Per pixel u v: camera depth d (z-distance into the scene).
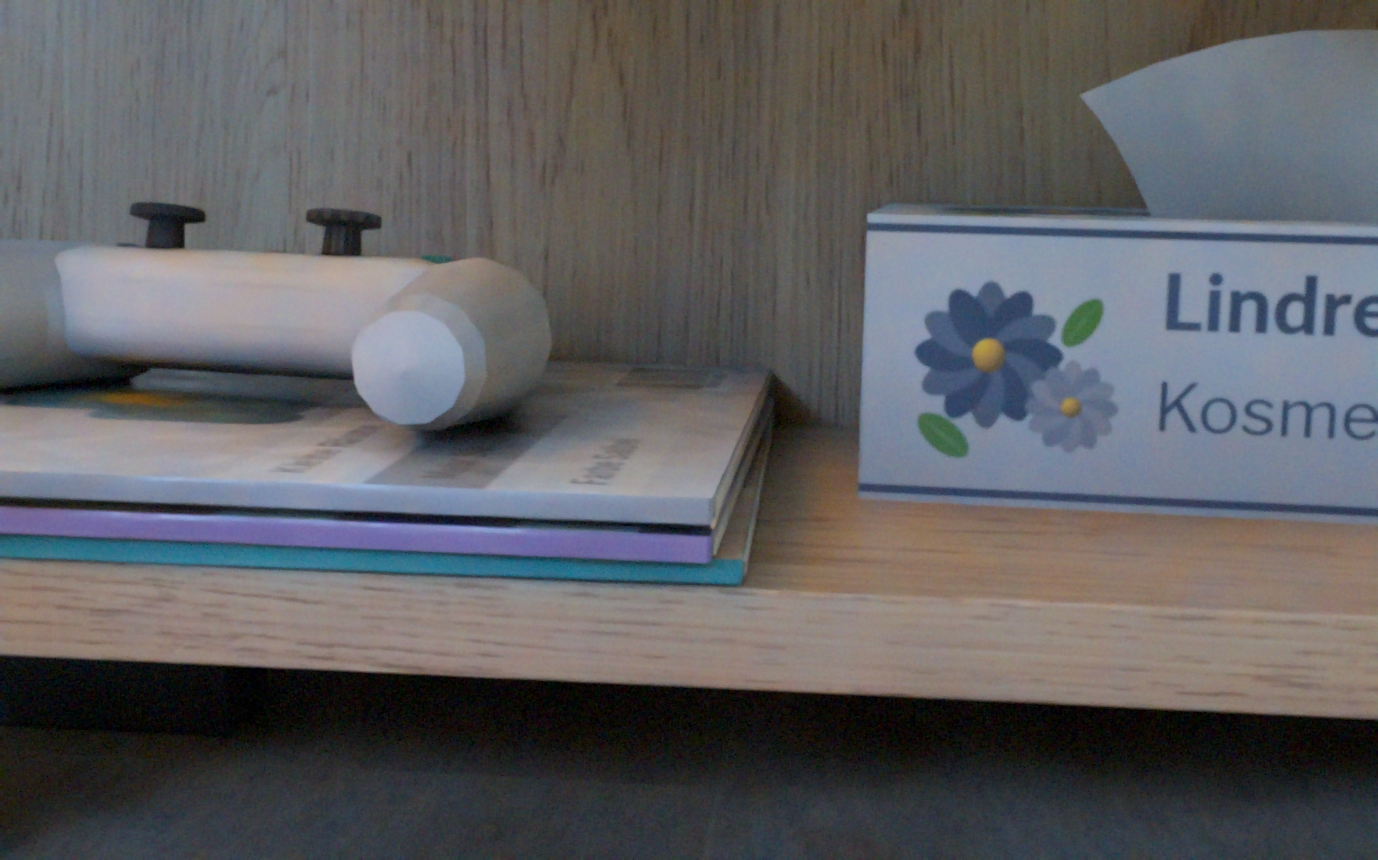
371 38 0.557
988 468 0.438
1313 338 0.423
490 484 0.350
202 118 0.564
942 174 0.547
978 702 0.722
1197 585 0.361
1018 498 0.437
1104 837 0.581
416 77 0.557
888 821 0.591
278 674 0.739
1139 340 0.429
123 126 0.567
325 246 0.444
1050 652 0.346
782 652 0.350
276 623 0.358
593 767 0.636
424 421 0.382
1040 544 0.396
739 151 0.551
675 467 0.374
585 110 0.554
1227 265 0.424
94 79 0.566
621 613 0.352
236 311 0.443
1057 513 0.430
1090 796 0.618
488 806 0.596
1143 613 0.343
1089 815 0.600
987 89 0.543
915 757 0.654
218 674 0.654
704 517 0.343
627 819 0.588
